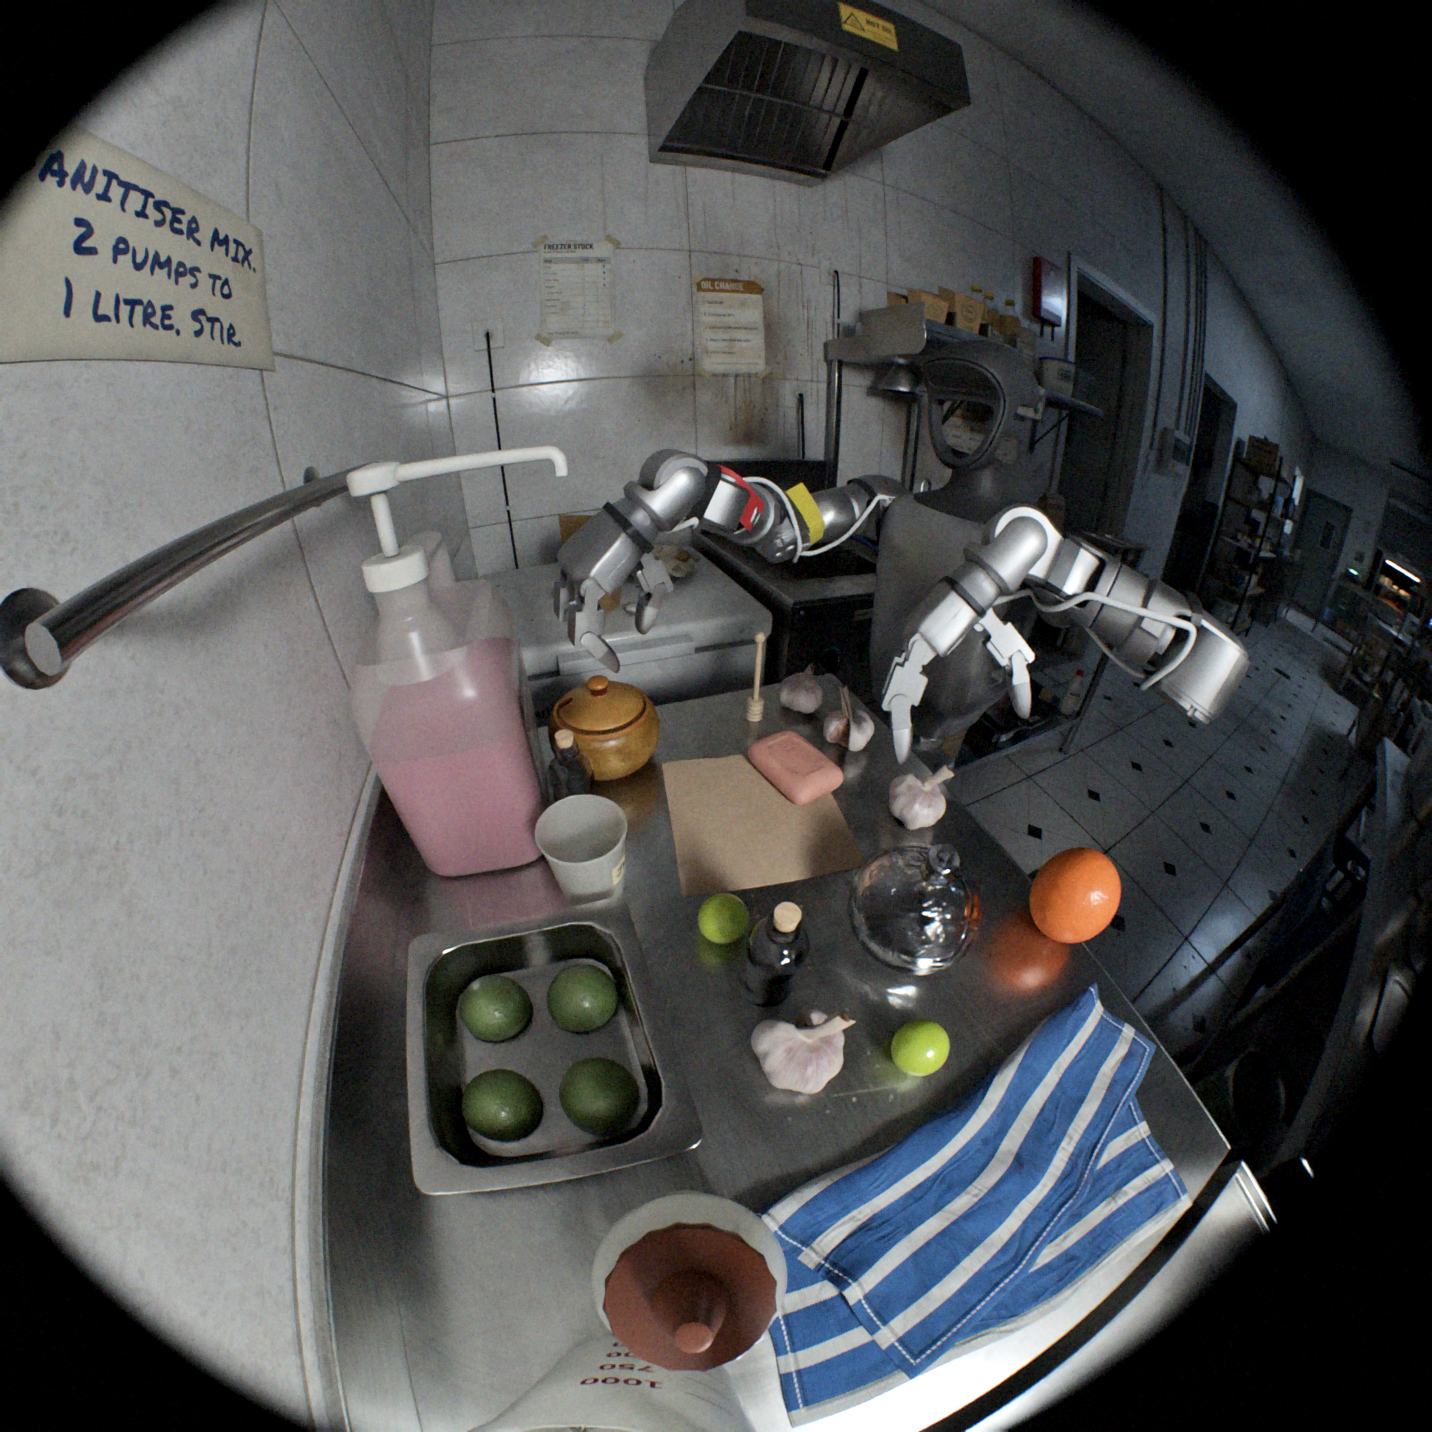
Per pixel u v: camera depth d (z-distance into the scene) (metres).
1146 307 1.147
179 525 0.162
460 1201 0.167
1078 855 0.261
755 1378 0.077
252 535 0.166
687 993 0.292
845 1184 0.164
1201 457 2.299
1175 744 1.579
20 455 0.060
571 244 0.858
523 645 0.816
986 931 0.299
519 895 0.366
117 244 0.068
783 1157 0.192
